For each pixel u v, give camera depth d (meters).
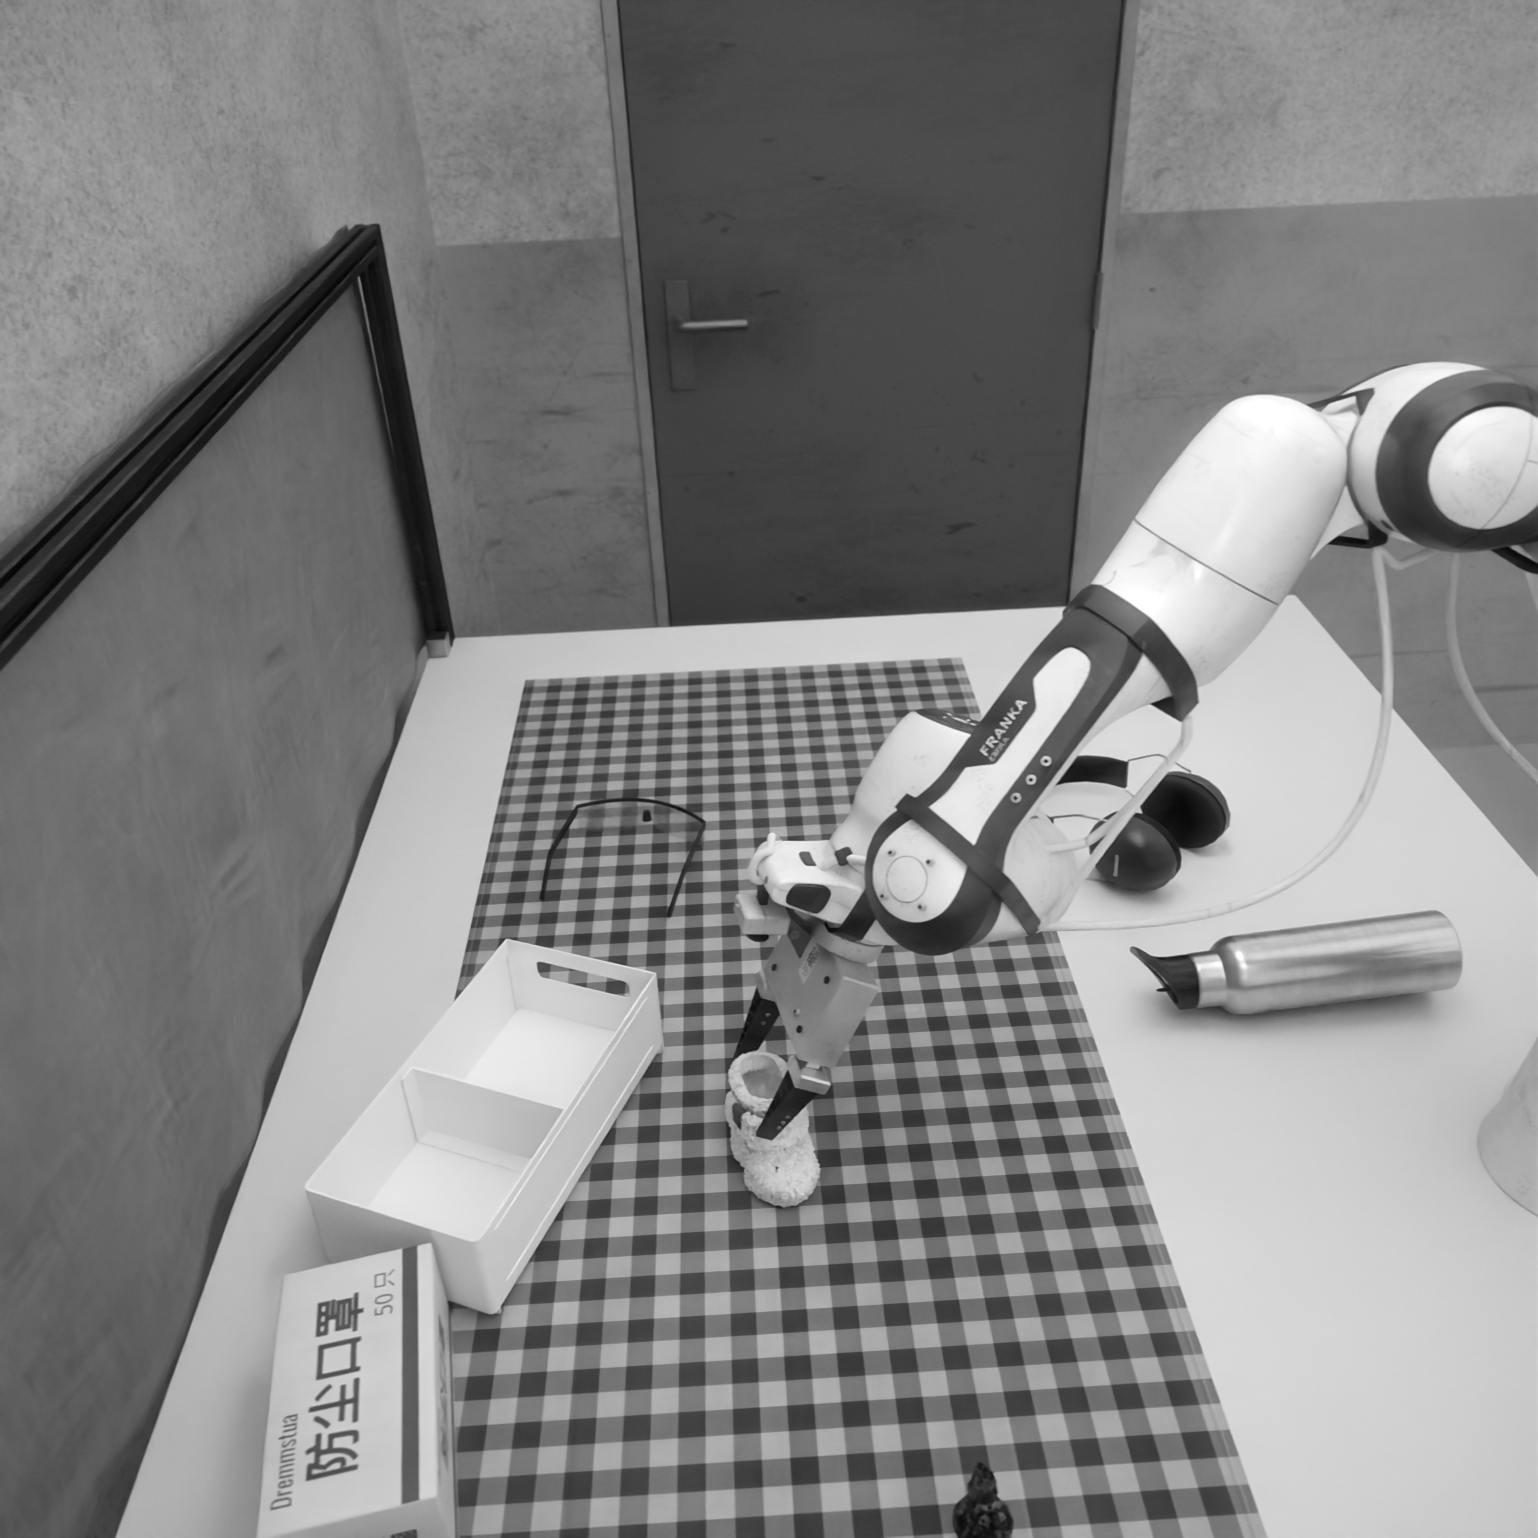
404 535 1.842
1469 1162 1.095
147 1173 0.960
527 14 2.227
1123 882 1.380
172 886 1.027
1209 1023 1.238
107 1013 0.921
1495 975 1.279
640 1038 1.170
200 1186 1.068
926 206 2.426
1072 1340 0.972
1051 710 0.850
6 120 0.945
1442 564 2.866
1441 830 1.475
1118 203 2.431
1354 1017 1.238
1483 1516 0.859
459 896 1.436
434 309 2.360
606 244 2.429
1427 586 2.893
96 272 1.071
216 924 1.121
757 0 2.237
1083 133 2.374
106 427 1.073
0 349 0.920
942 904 0.866
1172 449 2.695
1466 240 2.504
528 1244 1.026
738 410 2.610
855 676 1.809
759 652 1.877
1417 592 2.899
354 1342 0.895
